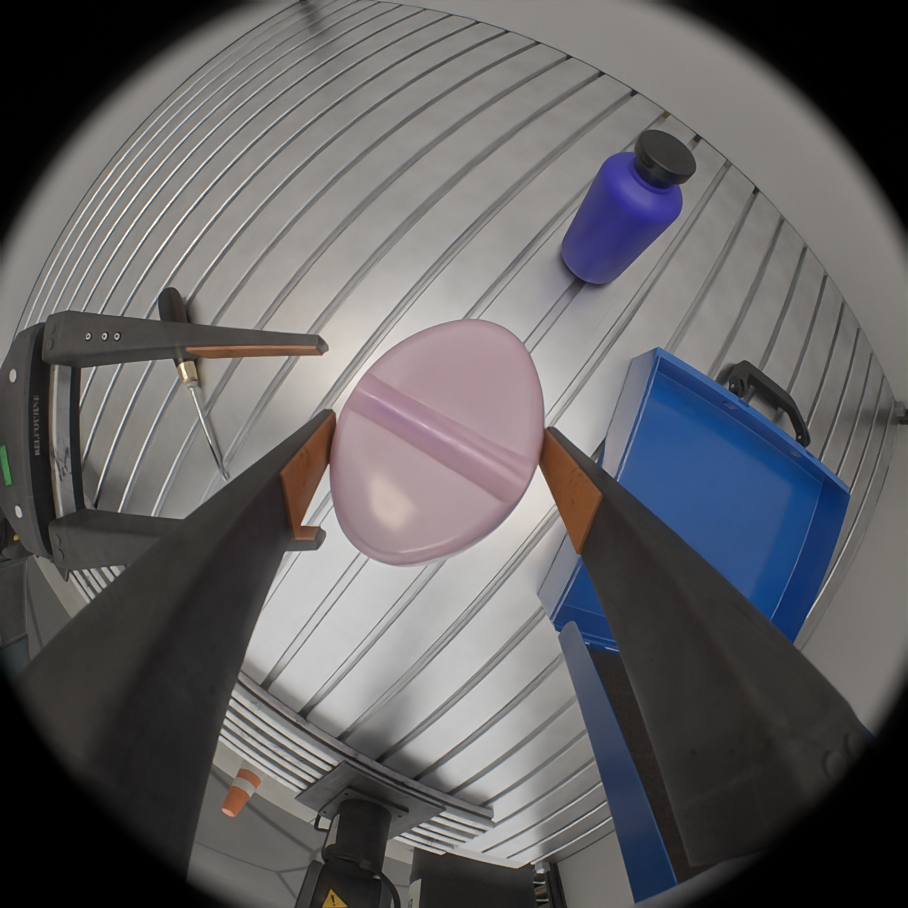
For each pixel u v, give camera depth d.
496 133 0.271
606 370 0.284
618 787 0.095
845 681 0.204
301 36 0.255
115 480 0.291
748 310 0.280
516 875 0.775
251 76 0.260
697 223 0.274
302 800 0.274
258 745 0.275
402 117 0.269
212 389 0.286
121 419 0.287
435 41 0.262
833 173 0.158
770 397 0.271
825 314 0.276
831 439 0.285
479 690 0.300
